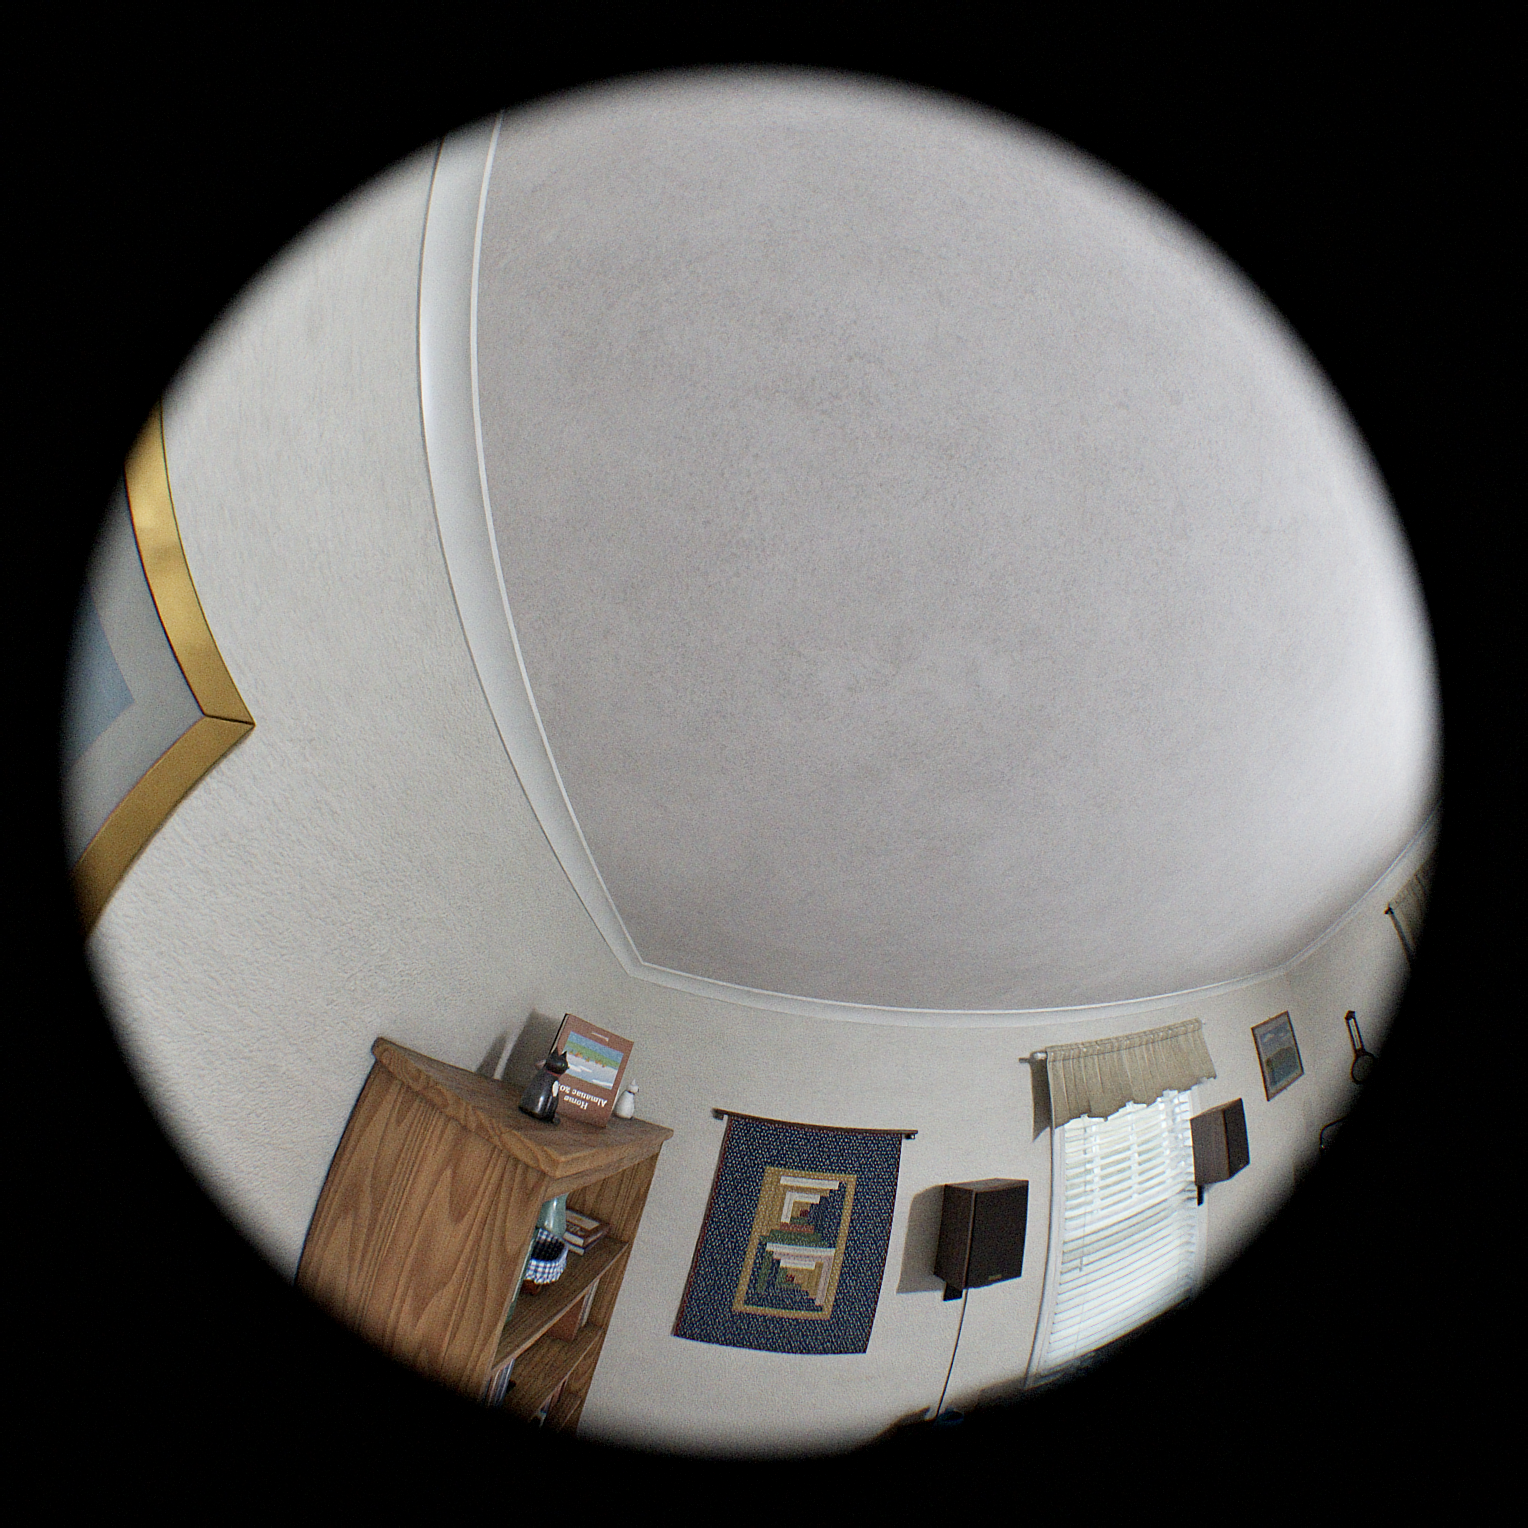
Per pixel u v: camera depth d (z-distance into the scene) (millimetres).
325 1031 217
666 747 572
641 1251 532
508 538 396
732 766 570
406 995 361
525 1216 190
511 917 623
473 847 519
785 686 469
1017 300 141
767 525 352
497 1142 240
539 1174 234
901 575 356
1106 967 808
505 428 301
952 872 629
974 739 456
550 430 304
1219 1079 564
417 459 270
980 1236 424
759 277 183
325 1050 208
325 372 106
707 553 382
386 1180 158
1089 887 591
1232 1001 810
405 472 263
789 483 320
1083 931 694
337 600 240
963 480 279
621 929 1064
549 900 753
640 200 116
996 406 222
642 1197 633
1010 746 449
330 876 267
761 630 429
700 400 276
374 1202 127
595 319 218
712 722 526
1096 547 271
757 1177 747
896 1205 650
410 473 270
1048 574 308
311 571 199
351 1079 230
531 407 285
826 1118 901
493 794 559
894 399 246
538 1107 369
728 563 385
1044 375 184
